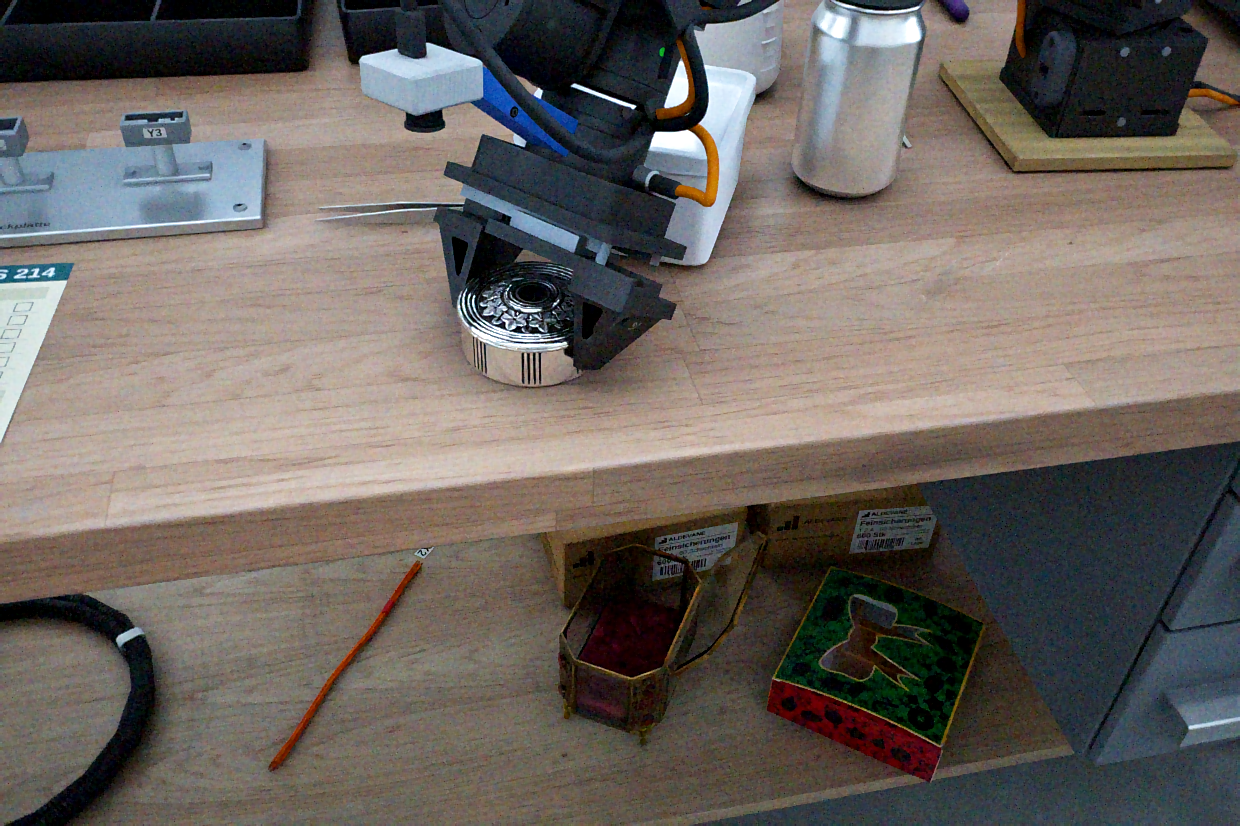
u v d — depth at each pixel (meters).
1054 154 0.735
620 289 0.497
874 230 0.677
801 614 1.327
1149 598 0.813
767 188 0.711
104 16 0.858
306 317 0.587
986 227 0.685
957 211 0.699
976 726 1.218
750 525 1.420
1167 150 0.746
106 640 1.259
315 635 1.276
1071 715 0.931
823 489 0.553
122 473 0.494
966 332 0.601
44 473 0.492
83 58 0.780
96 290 0.598
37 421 0.518
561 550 1.265
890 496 1.327
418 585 1.338
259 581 1.333
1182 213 0.708
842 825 1.342
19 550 0.469
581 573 1.288
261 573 1.342
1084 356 0.588
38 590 0.485
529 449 0.517
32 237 0.624
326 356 0.563
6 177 0.653
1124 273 0.652
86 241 0.633
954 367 0.577
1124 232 0.687
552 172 0.520
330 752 1.163
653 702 1.140
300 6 0.805
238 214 0.647
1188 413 0.577
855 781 1.161
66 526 0.469
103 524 0.471
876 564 1.393
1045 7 0.755
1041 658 0.967
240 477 0.495
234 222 0.645
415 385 0.549
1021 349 0.591
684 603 1.266
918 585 1.369
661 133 0.619
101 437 0.511
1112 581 0.854
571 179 0.514
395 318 0.590
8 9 0.790
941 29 0.926
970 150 0.762
